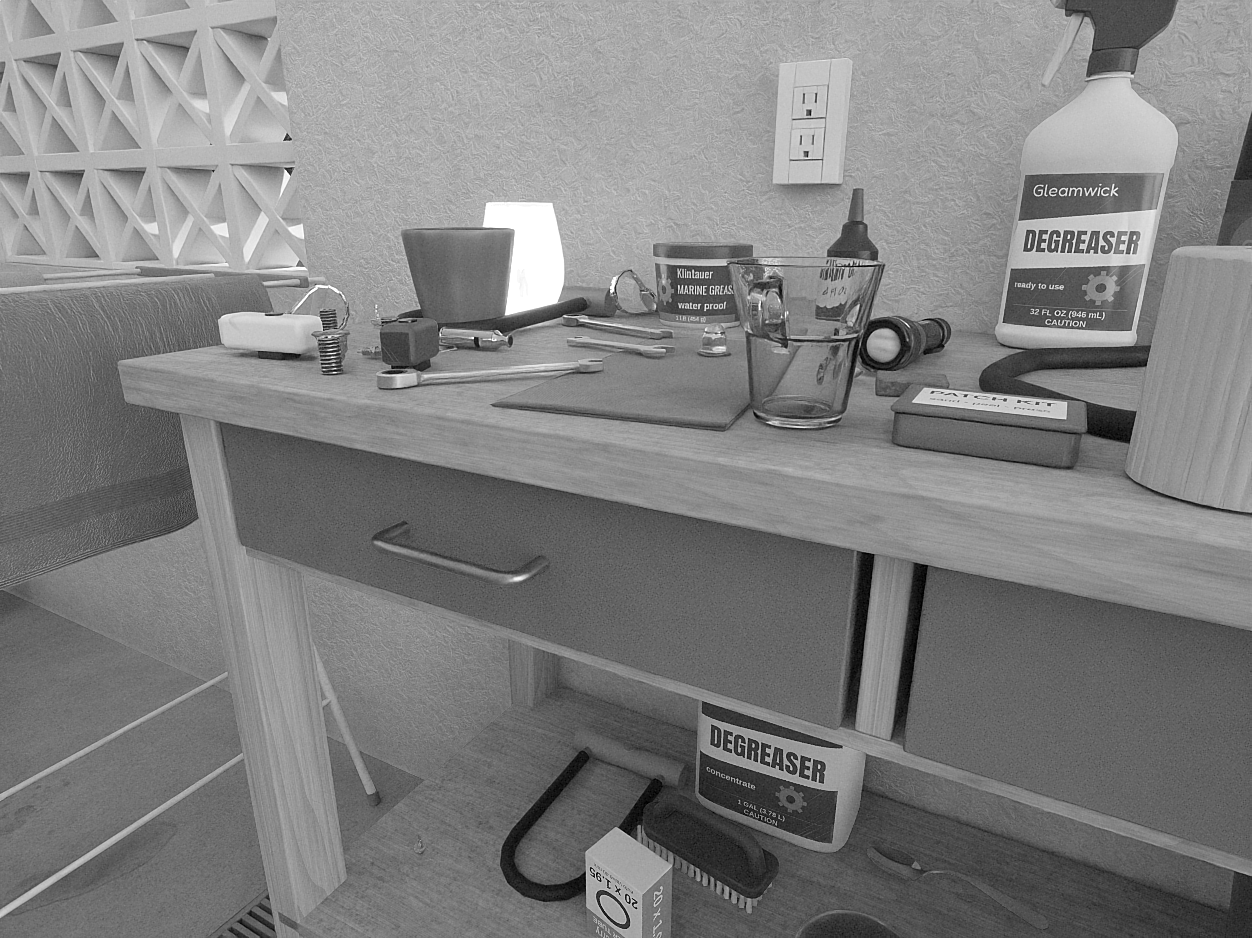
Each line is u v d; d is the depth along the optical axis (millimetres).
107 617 1897
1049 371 590
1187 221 677
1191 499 319
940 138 751
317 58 1096
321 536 602
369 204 1124
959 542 334
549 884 842
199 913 1172
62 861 1265
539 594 507
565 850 886
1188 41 644
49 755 1509
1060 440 361
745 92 827
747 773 892
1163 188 609
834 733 437
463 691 1324
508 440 441
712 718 898
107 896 1201
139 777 1452
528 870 859
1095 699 356
